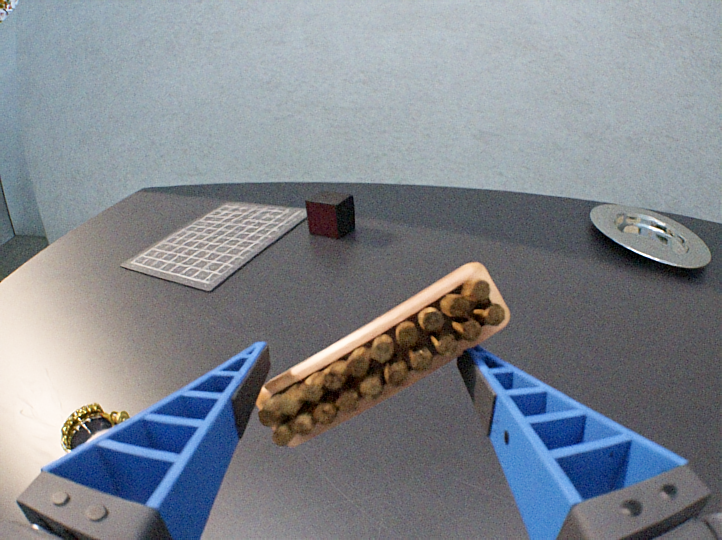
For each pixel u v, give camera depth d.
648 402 0.278
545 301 0.436
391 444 0.282
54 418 0.283
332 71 0.931
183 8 0.905
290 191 0.834
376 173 1.047
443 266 0.520
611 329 0.378
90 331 0.412
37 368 0.343
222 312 0.446
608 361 0.335
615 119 0.784
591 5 0.651
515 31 0.757
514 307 0.430
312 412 0.132
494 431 0.100
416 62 0.868
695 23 0.537
